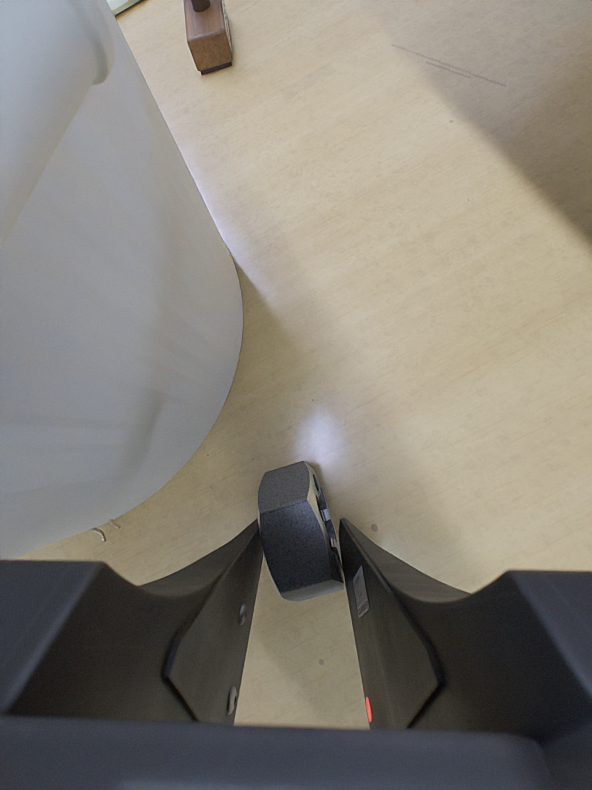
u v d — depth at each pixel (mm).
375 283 182
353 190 197
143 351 98
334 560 121
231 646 82
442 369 166
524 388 157
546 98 189
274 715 146
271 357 182
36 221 58
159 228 95
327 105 213
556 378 156
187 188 121
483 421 157
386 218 189
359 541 100
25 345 63
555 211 174
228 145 220
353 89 213
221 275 152
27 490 85
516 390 158
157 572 167
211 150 221
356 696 142
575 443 149
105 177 72
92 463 101
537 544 143
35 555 180
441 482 155
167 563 167
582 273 164
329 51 223
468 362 164
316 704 144
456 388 163
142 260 88
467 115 195
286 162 209
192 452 174
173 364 117
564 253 168
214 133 224
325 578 108
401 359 170
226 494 170
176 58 246
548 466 149
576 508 144
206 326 135
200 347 133
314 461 166
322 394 173
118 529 176
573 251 168
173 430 138
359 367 173
